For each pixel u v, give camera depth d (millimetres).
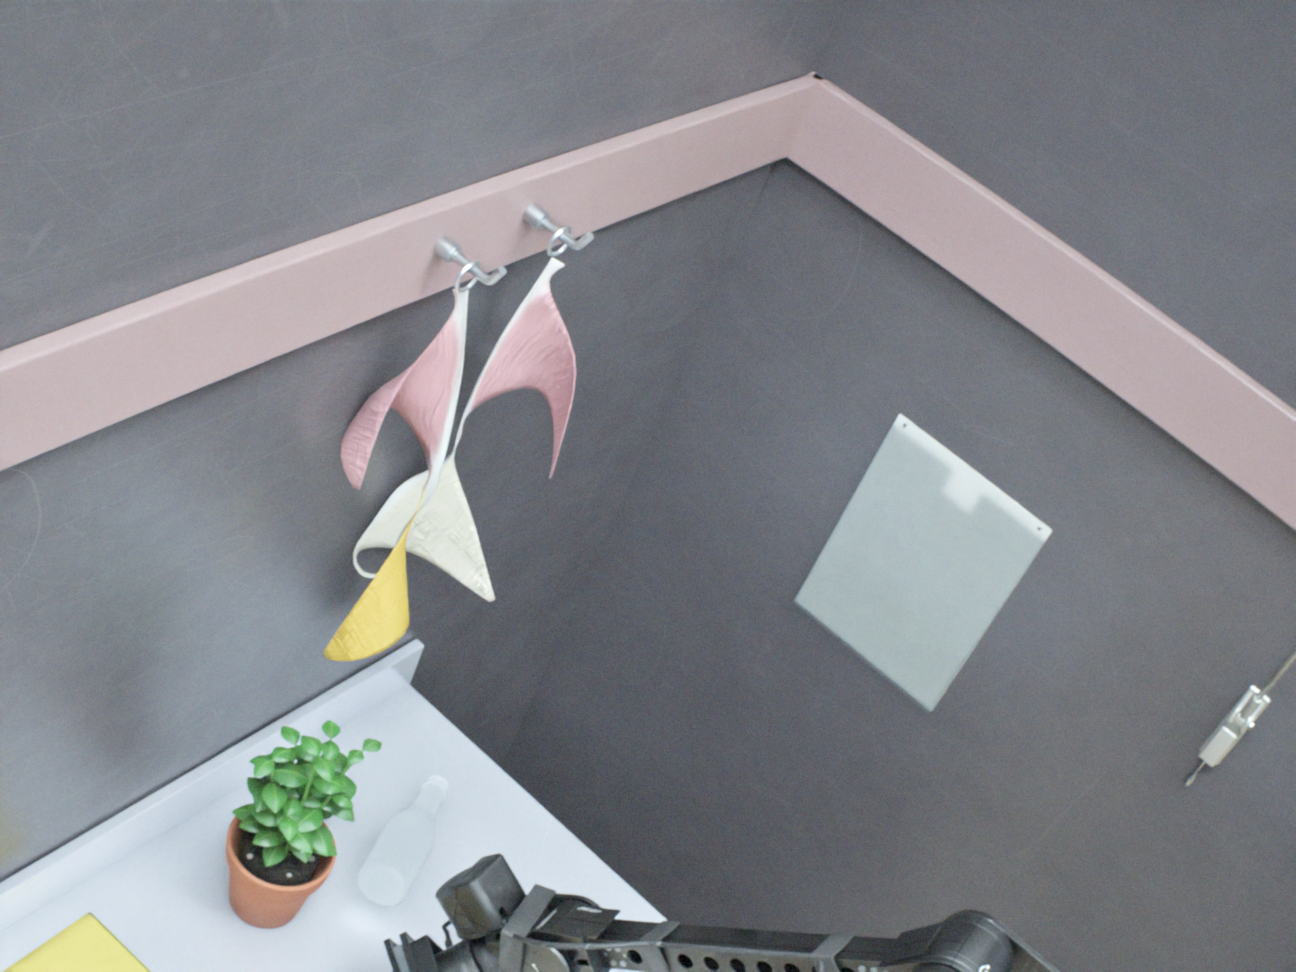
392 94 1330
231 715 1839
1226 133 1608
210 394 1414
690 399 2181
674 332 2072
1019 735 2037
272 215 1317
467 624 2184
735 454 2166
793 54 1817
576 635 2475
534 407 1910
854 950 1395
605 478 2215
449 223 1484
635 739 2474
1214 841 1906
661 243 1880
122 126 1125
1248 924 1913
